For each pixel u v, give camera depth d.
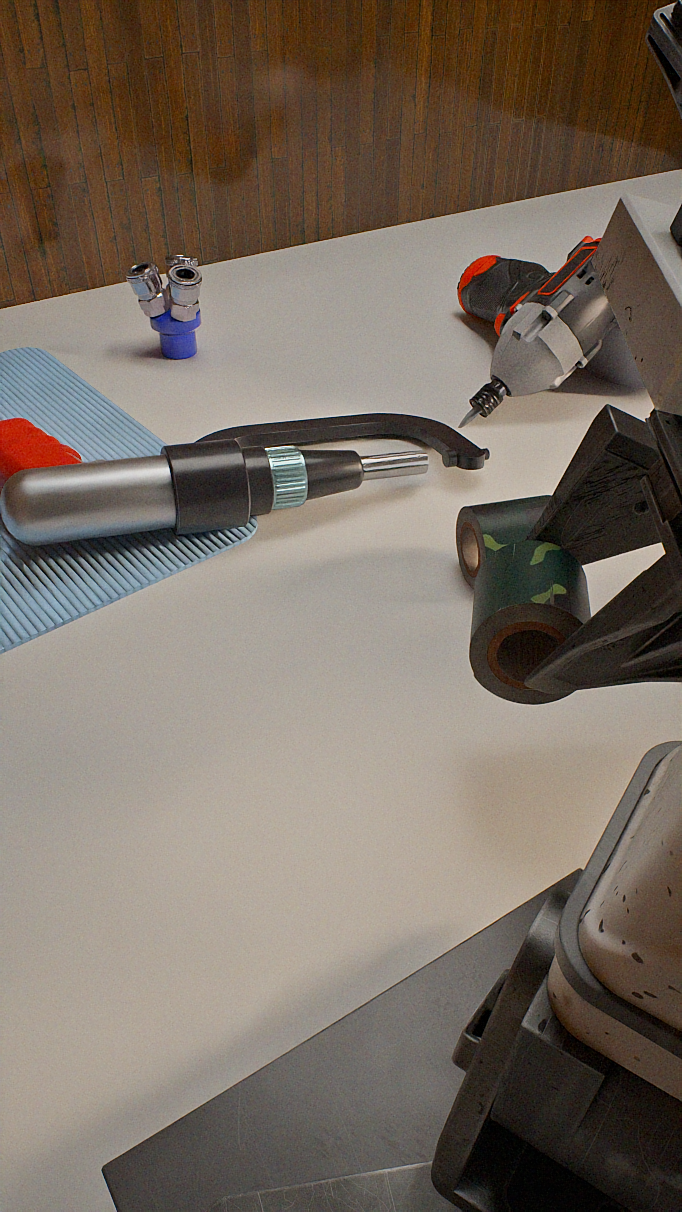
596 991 0.129
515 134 1.016
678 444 0.301
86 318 0.799
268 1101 0.272
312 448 0.623
